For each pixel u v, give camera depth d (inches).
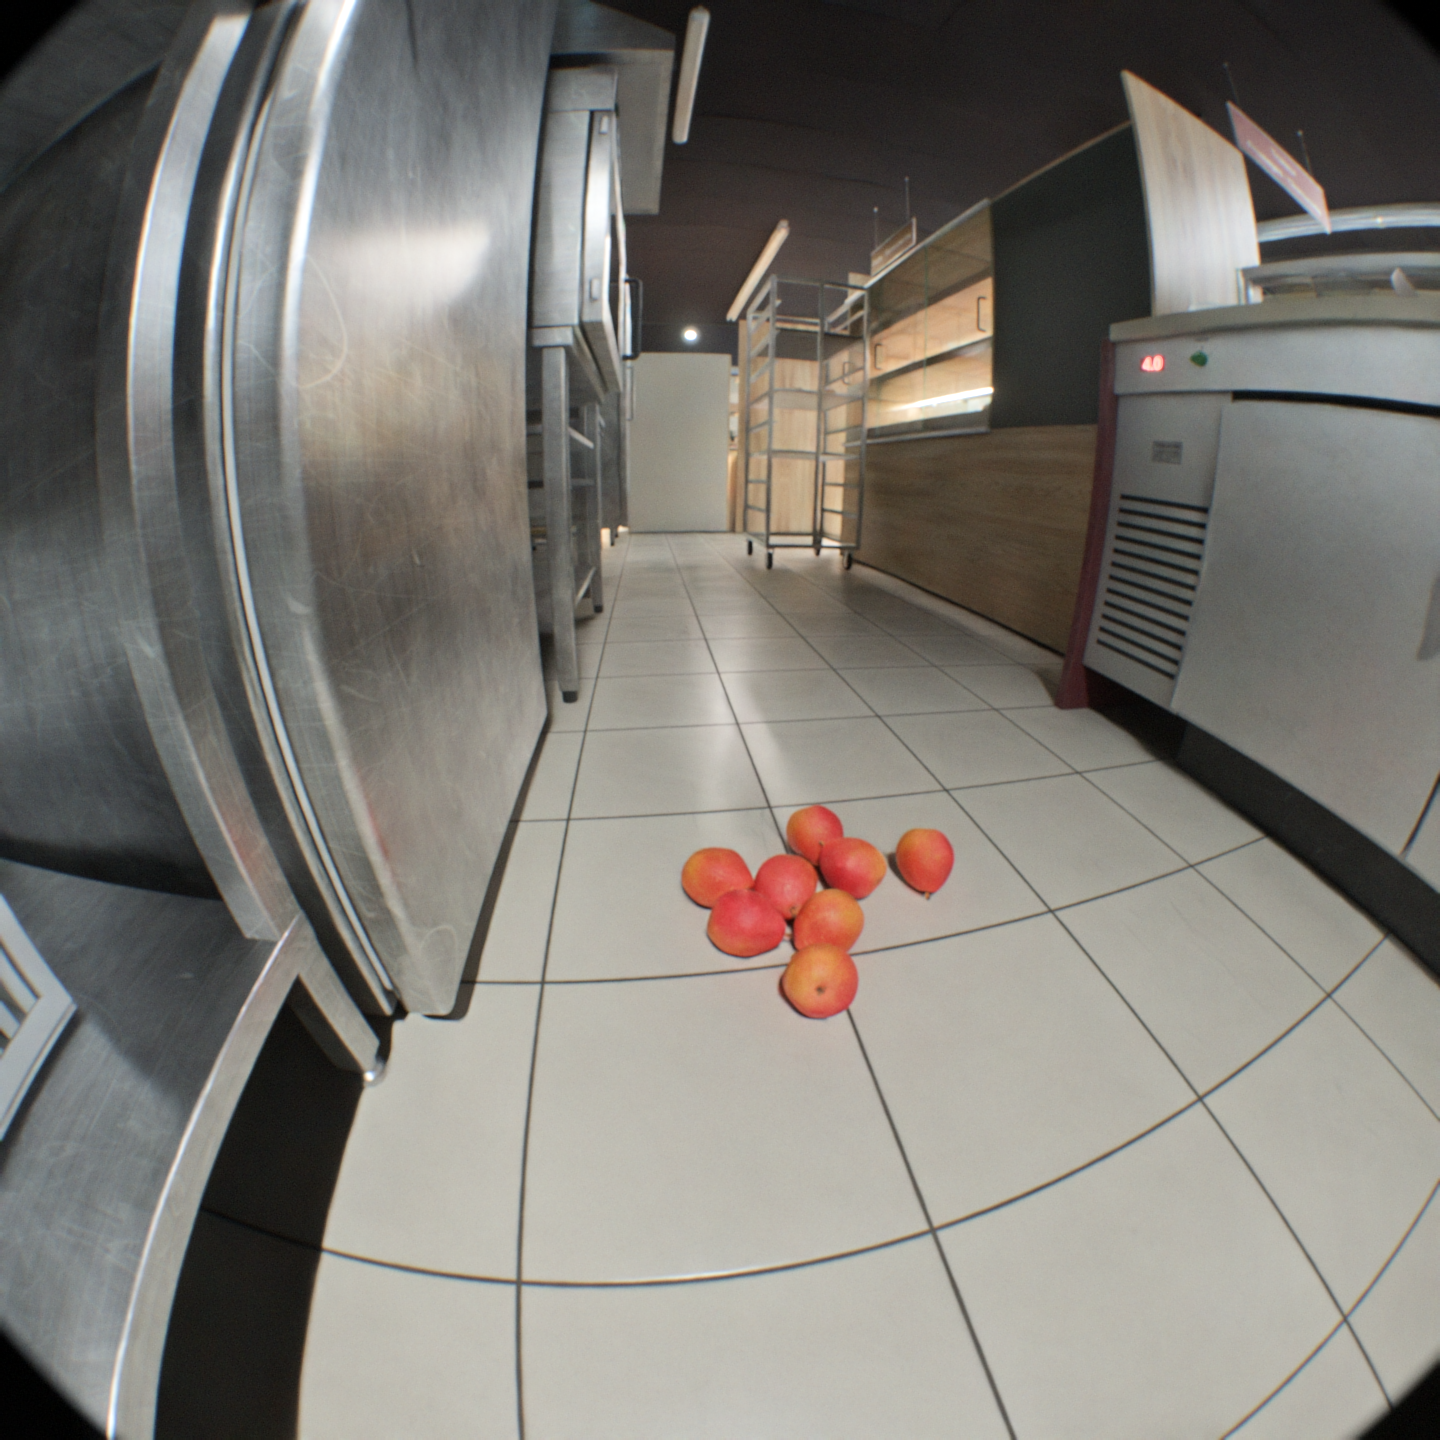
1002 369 64.44
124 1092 5.25
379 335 11.56
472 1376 5.93
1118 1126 12.57
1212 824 28.43
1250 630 25.63
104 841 11.03
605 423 135.64
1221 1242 7.21
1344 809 18.72
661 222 144.68
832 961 17.79
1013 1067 15.76
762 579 102.29
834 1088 15.77
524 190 22.93
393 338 12.44
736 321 269.85
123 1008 7.09
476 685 22.85
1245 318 20.18
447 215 13.91
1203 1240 7.59
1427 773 13.32
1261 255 79.48
